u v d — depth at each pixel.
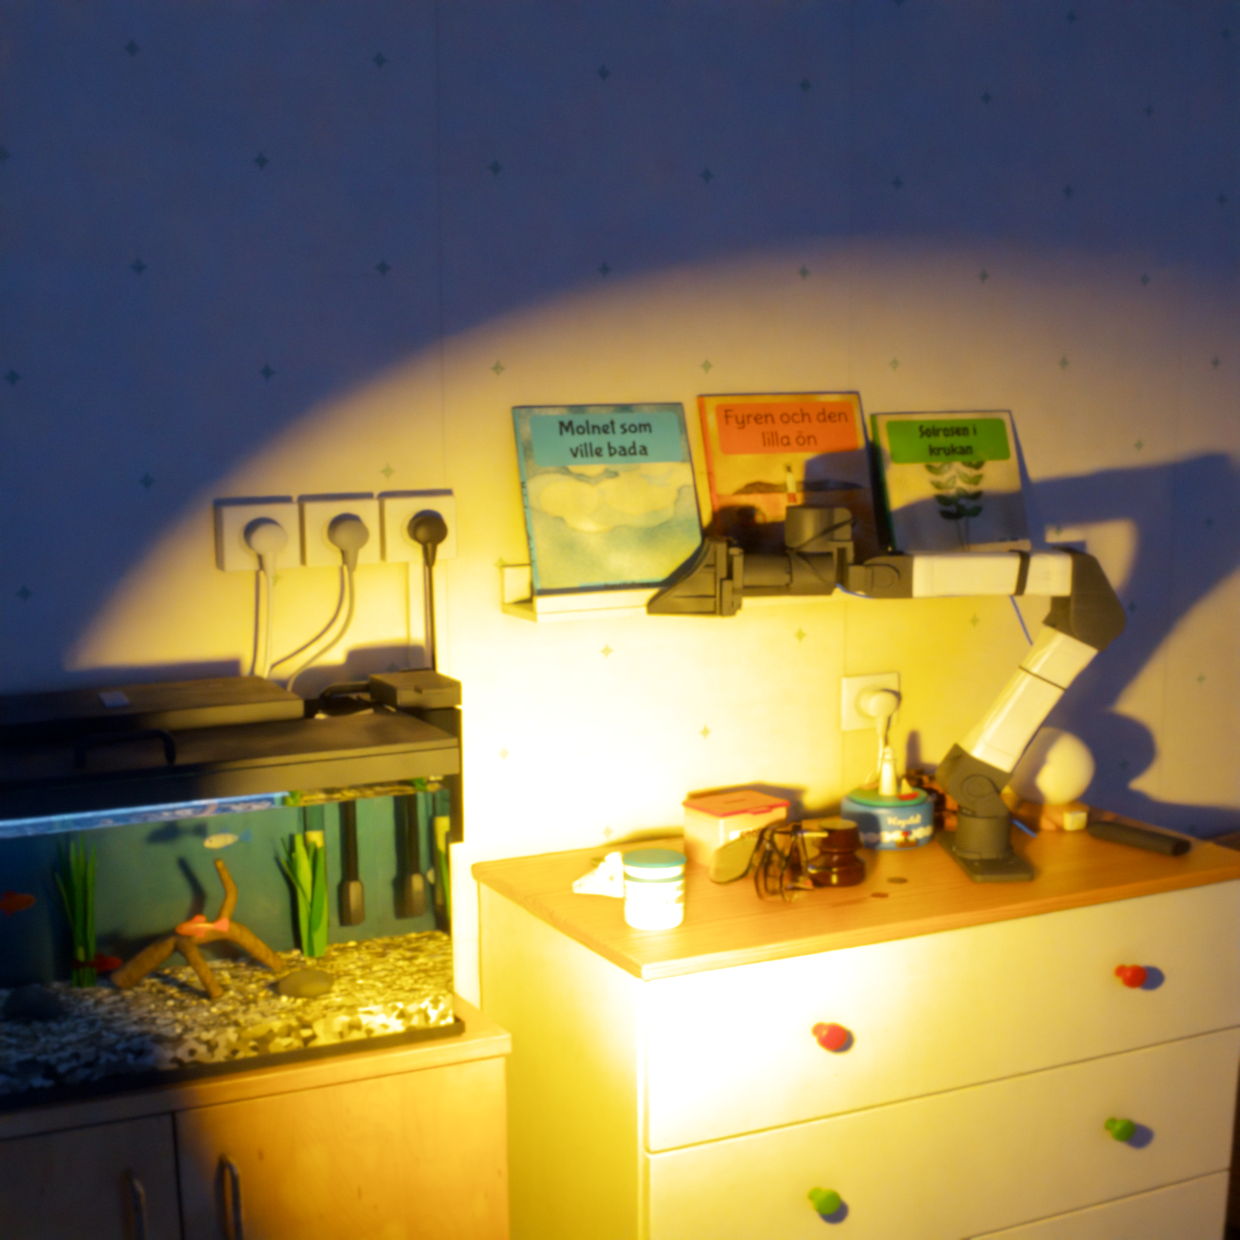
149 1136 1.794
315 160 2.101
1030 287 2.552
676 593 2.228
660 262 2.307
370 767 1.840
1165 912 2.259
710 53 2.288
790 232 2.378
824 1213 2.074
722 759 2.464
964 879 2.240
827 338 2.427
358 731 1.902
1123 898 2.215
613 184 2.263
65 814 1.717
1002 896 2.172
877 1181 2.137
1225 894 2.299
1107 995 2.241
